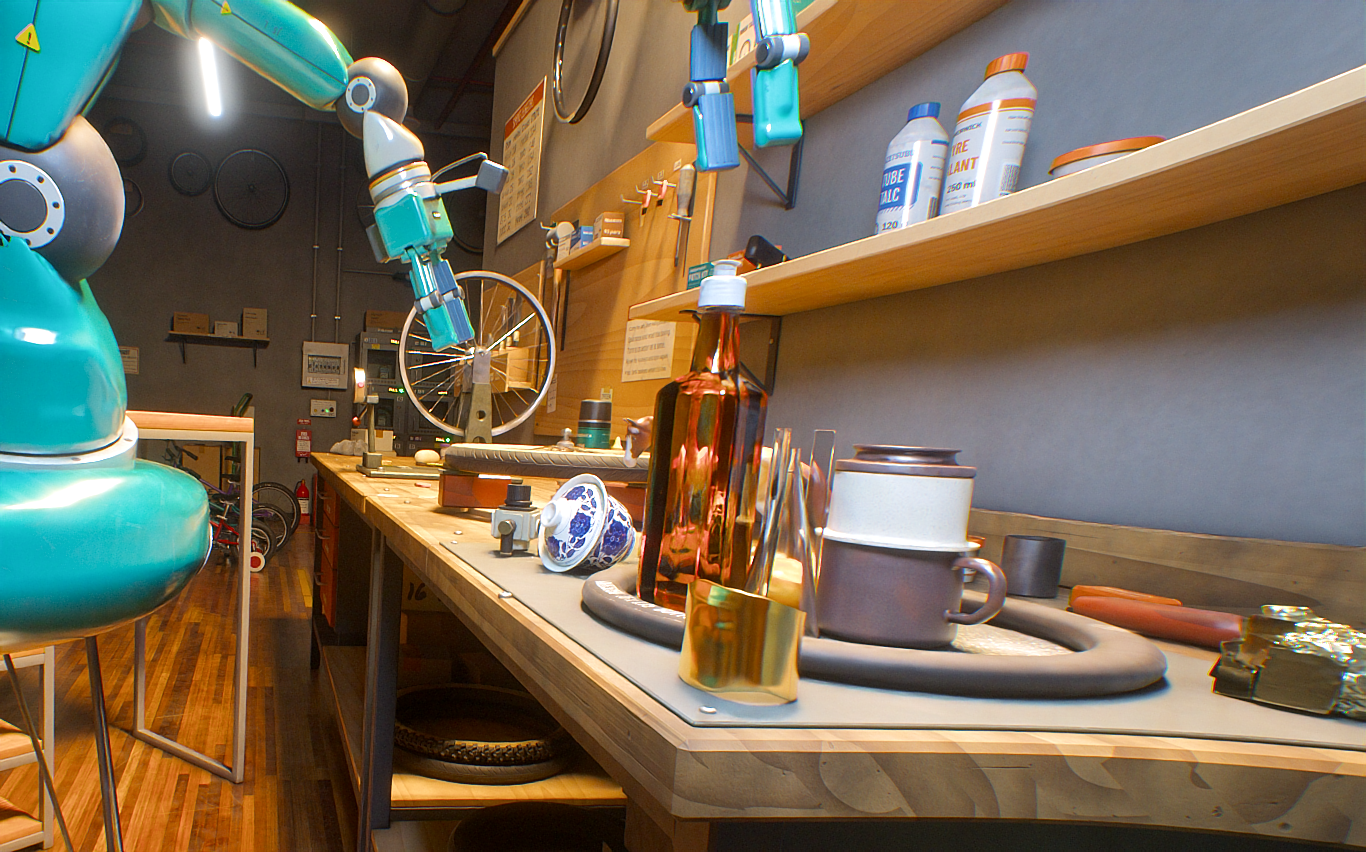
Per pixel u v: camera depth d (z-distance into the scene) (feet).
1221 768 1.525
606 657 1.841
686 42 6.337
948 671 1.686
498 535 3.226
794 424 4.897
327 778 8.457
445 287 3.189
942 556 2.019
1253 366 2.820
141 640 9.115
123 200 1.869
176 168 26.790
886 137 4.286
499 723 7.803
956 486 2.007
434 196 3.040
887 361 4.203
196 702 10.457
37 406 1.838
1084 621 2.159
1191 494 2.923
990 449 3.613
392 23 23.642
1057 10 3.524
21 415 1.833
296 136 27.143
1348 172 2.592
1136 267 3.125
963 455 3.743
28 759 6.678
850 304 4.477
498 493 4.735
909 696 1.684
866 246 3.358
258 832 7.315
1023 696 1.733
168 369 27.576
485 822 5.472
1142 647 1.906
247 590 8.012
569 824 5.536
